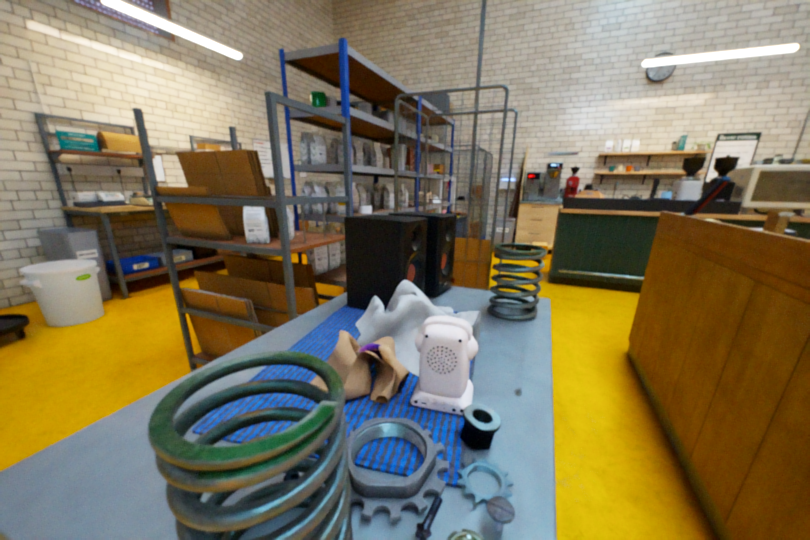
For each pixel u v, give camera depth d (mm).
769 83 4664
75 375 2037
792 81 4575
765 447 961
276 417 275
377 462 358
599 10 5144
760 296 1075
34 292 2608
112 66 3585
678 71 4993
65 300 2664
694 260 1561
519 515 306
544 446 389
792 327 927
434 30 6113
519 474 350
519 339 661
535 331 699
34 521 295
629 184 5629
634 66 5171
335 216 2094
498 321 748
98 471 346
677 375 1563
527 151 5873
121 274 3315
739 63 4722
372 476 345
